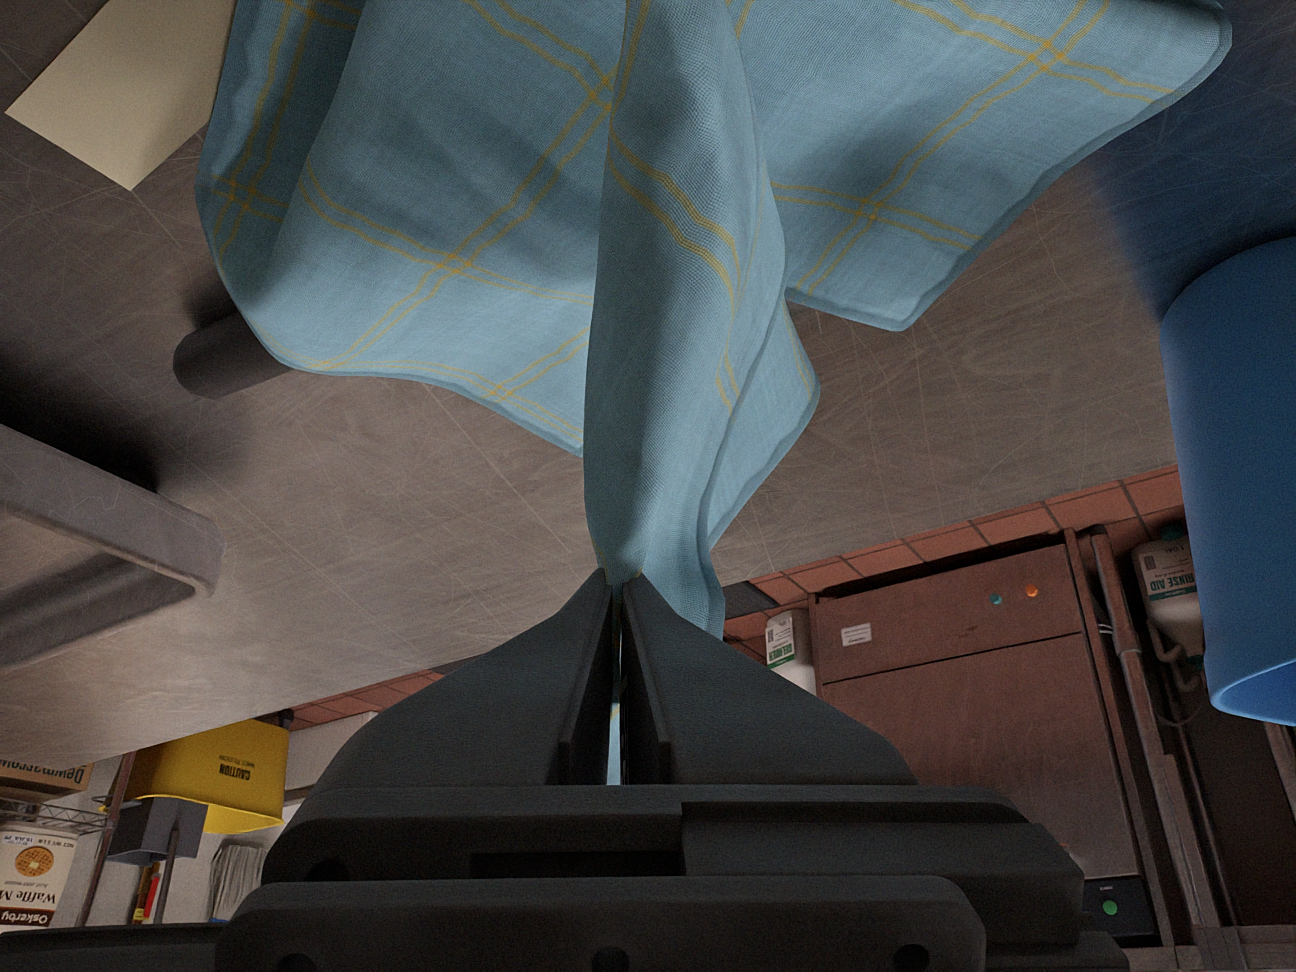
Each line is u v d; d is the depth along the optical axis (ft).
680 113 0.438
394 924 0.210
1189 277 0.799
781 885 0.220
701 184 0.448
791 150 0.653
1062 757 6.609
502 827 0.248
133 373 0.899
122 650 1.468
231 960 0.209
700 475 0.596
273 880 0.246
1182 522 7.297
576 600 0.450
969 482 1.071
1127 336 0.862
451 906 0.210
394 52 0.553
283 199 0.710
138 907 10.012
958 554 7.727
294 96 0.642
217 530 1.049
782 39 0.574
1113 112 0.630
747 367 0.620
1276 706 0.733
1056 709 6.760
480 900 0.212
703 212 0.451
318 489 1.075
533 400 0.924
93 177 0.706
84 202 0.726
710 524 0.659
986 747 6.907
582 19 0.544
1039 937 0.239
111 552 0.957
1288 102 0.658
